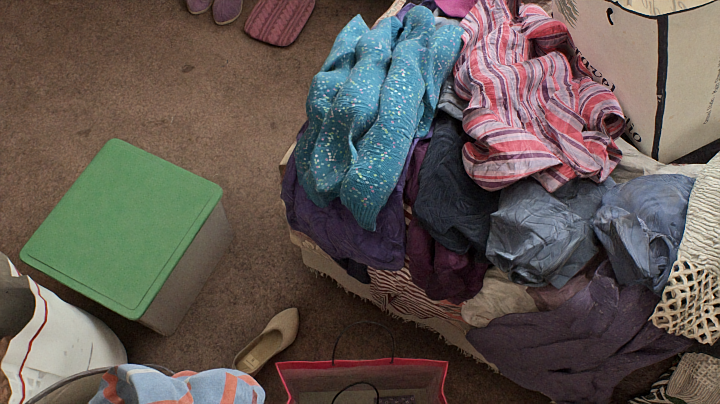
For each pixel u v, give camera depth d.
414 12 1.187
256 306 1.684
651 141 1.035
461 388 1.588
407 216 1.099
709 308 0.890
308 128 1.160
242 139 1.928
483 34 1.211
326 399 1.571
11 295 1.423
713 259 0.878
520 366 1.255
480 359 1.563
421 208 1.032
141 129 1.943
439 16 1.279
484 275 1.027
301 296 1.698
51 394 0.978
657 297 0.932
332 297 1.697
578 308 0.898
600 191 0.997
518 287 1.021
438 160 1.056
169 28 2.132
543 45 1.187
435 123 1.152
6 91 2.006
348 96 1.046
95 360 1.373
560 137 0.997
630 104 1.028
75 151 1.904
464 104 1.136
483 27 1.205
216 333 1.650
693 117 0.984
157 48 2.091
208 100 1.995
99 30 2.126
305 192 1.159
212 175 1.869
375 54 1.093
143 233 1.458
